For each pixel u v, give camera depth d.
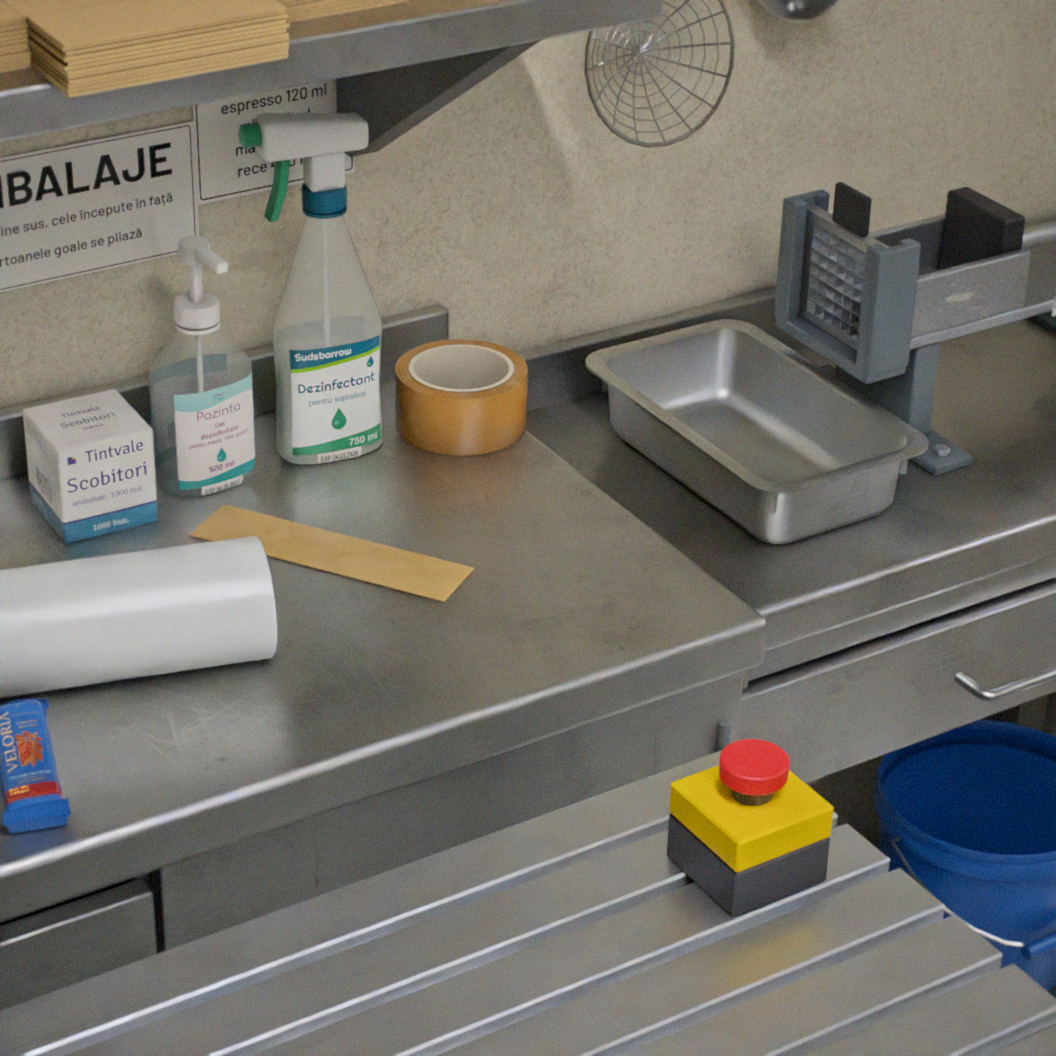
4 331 1.806
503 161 1.973
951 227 2.055
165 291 1.863
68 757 1.542
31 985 1.529
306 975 1.386
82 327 1.839
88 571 1.579
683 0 1.997
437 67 1.718
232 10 1.440
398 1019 1.357
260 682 1.618
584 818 1.515
